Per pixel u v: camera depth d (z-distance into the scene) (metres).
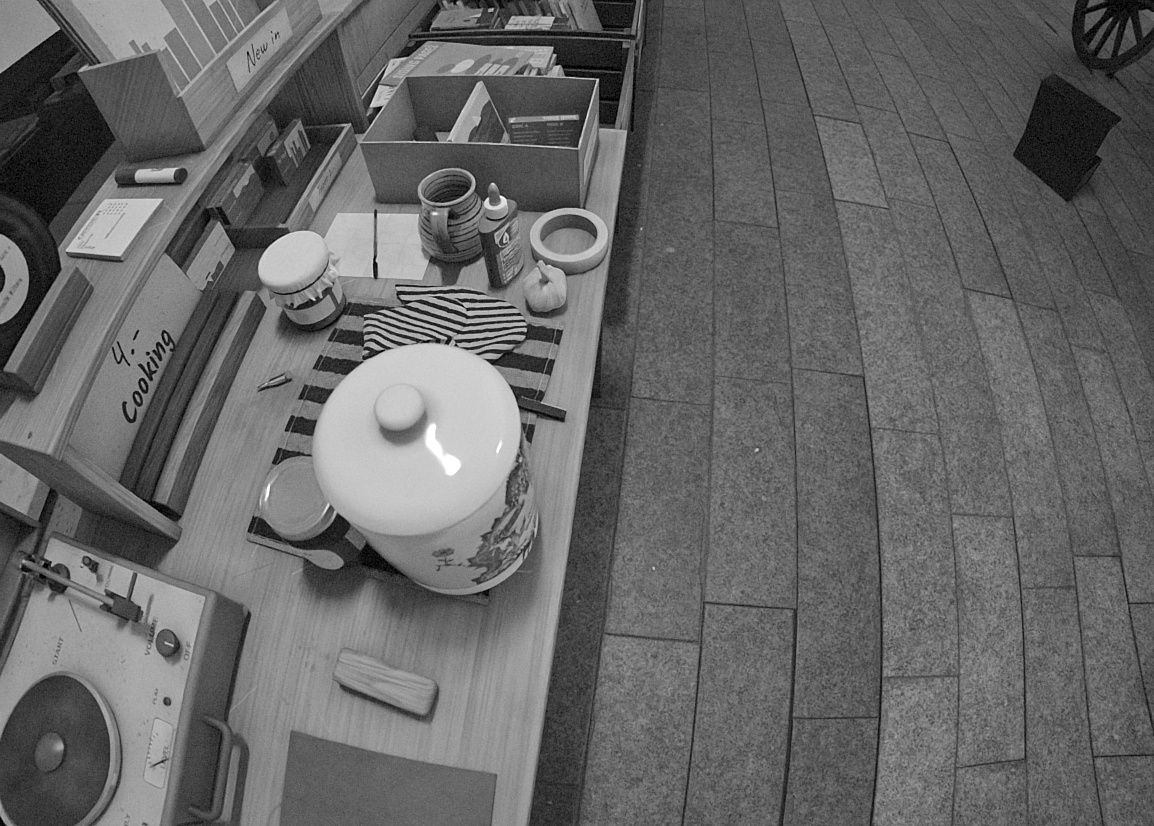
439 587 0.534
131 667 0.455
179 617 0.485
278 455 0.656
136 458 0.618
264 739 0.500
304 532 0.481
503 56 1.178
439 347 0.468
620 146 0.922
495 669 0.544
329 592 0.581
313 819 0.458
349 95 0.899
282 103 0.913
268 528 0.611
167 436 0.633
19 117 1.563
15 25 0.772
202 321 0.721
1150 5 2.318
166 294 0.684
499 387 0.450
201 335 0.708
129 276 0.495
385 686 0.508
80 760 0.388
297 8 0.690
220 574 0.588
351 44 1.755
